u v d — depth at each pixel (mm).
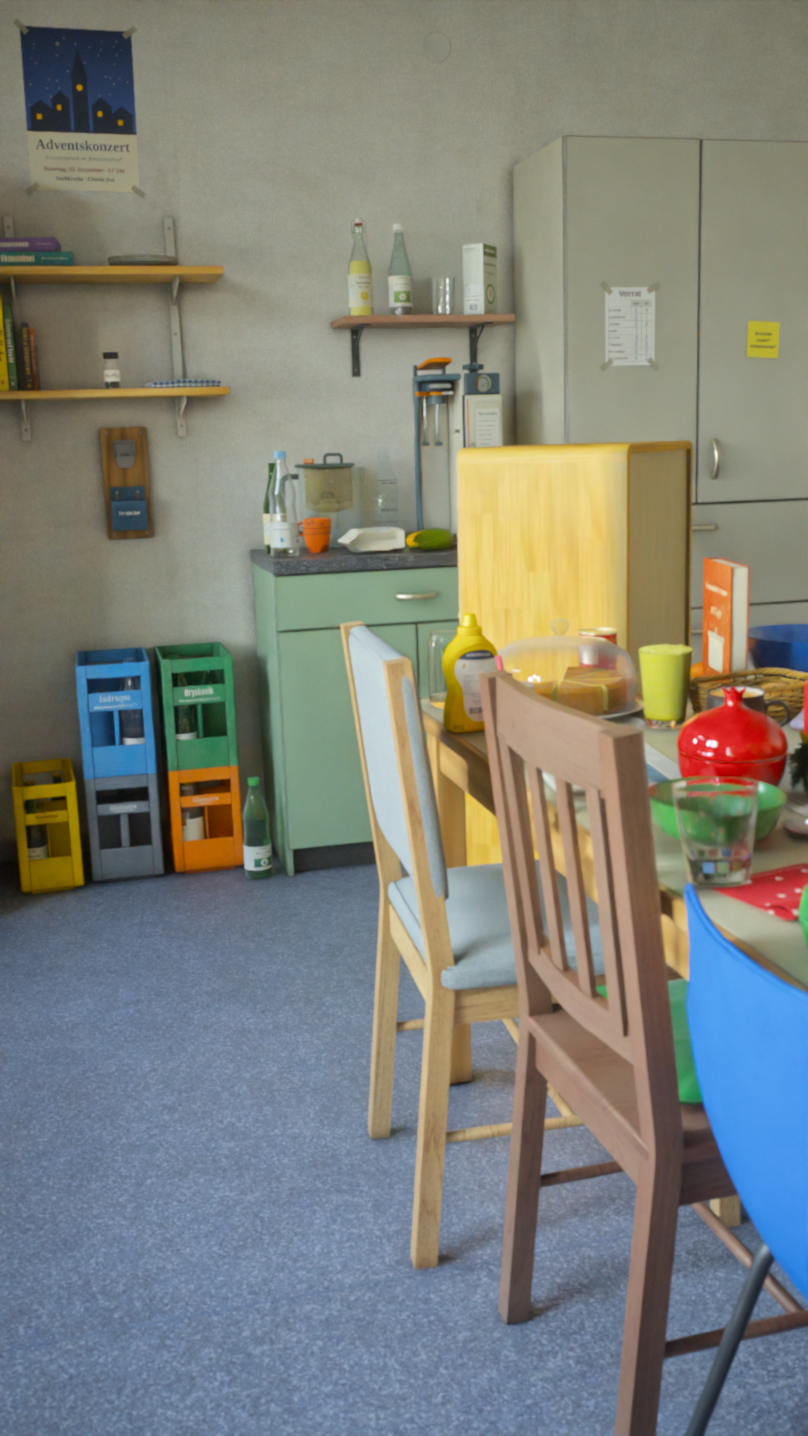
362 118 3902
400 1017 2872
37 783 4034
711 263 3770
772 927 1298
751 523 3951
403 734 1833
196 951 3283
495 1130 1990
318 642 3698
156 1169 2300
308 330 3978
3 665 3944
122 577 3981
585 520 2700
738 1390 1728
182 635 4057
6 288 3753
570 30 4001
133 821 3886
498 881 2239
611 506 2670
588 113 4061
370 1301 1930
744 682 2284
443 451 3973
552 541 2740
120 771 3763
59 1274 2016
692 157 3699
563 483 2706
